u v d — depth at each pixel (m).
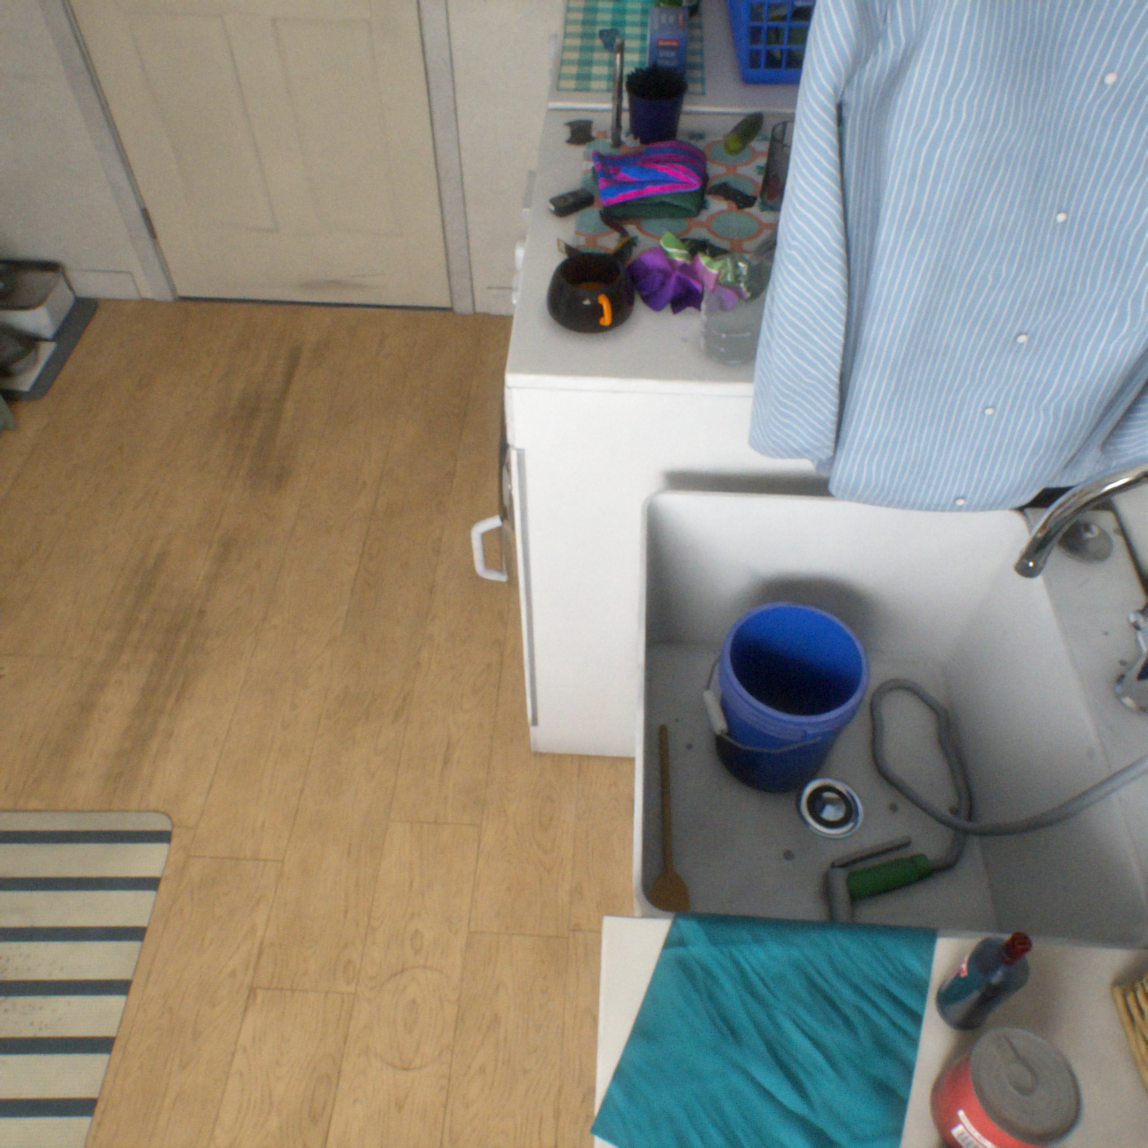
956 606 1.410
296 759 2.002
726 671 1.228
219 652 2.165
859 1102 0.795
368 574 2.305
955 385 1.043
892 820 1.334
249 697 2.093
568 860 1.870
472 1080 1.634
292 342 2.842
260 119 2.526
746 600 1.430
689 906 1.259
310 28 2.356
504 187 2.627
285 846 1.886
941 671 1.481
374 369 2.769
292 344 2.837
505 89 2.430
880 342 0.988
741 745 1.257
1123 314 0.962
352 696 2.096
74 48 2.405
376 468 2.524
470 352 2.819
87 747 2.018
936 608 1.420
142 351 2.812
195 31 2.374
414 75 2.417
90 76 2.459
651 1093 0.799
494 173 2.598
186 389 2.711
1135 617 1.091
